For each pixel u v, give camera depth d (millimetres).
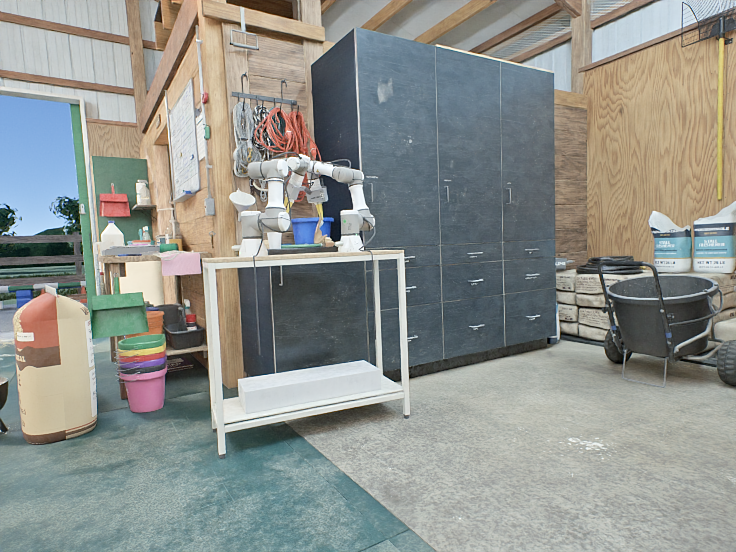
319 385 2157
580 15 4643
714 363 2997
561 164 4464
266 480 1746
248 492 1668
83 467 1938
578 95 4554
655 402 2398
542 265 3458
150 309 3306
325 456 1924
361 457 1895
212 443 2100
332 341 2564
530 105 3325
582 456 1841
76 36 5768
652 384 2654
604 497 1556
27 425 2188
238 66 2835
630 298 2638
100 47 5898
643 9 4341
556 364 3153
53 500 1695
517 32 5356
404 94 2753
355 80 2606
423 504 1545
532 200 3375
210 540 1410
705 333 2528
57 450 2121
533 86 3333
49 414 2183
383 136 2686
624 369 2988
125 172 5355
